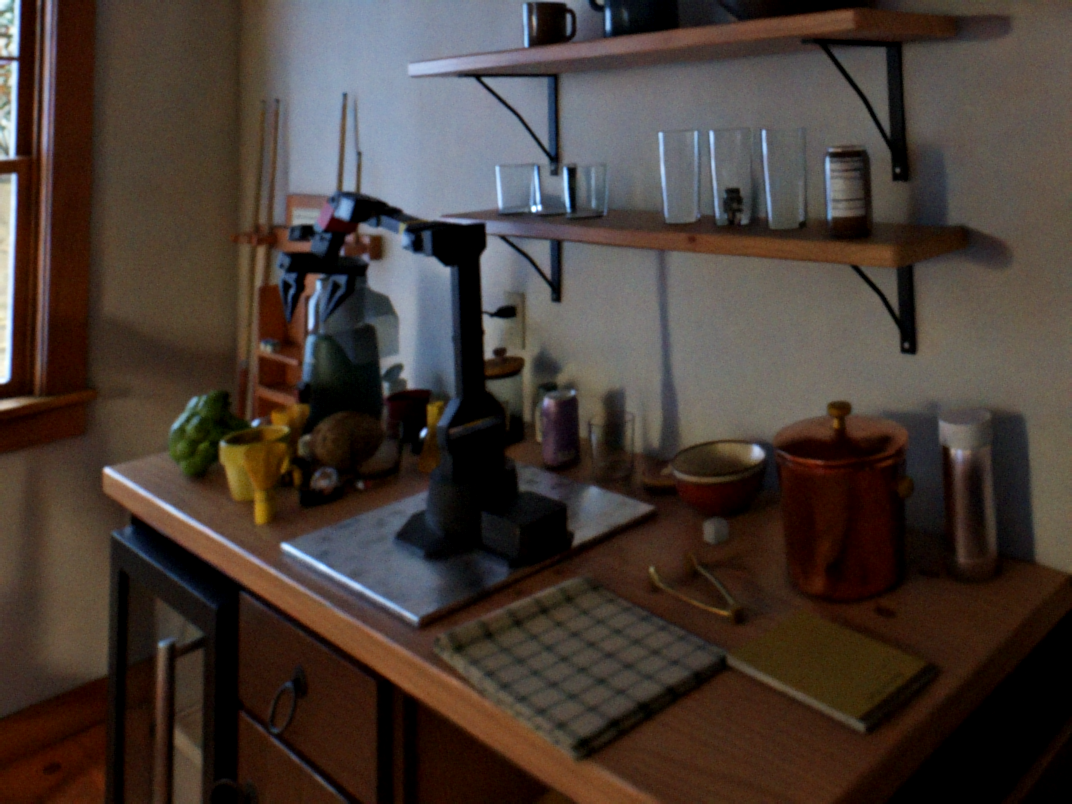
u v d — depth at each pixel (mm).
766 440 1585
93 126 2657
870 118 1484
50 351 2525
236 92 2948
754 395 1605
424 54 2300
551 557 1336
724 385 1648
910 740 950
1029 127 1318
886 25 1240
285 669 1351
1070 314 1270
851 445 1233
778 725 967
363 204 1635
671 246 1455
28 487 2480
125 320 2675
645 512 1475
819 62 1551
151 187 2752
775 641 1102
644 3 1581
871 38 1342
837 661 1059
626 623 1163
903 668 1041
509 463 1479
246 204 2891
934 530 1382
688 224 1541
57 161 2572
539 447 1819
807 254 1299
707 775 898
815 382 1527
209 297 2841
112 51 2708
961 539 1241
